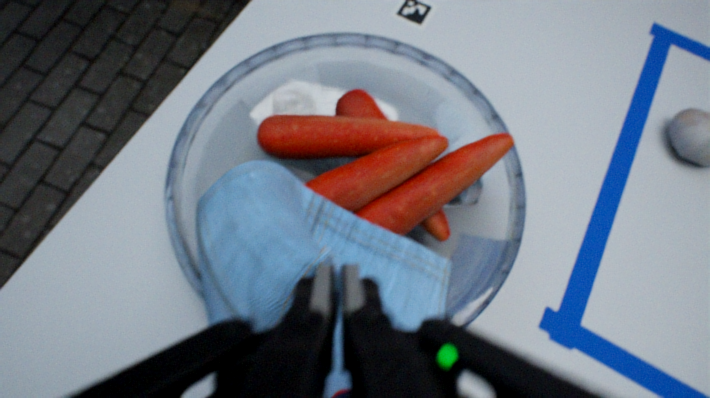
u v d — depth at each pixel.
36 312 0.347
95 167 1.149
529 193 0.411
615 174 0.424
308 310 0.111
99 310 0.351
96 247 0.369
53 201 1.108
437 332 0.104
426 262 0.309
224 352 0.096
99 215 0.379
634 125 0.446
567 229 0.400
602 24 0.494
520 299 0.374
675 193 0.421
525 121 0.440
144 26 1.325
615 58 0.477
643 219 0.409
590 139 0.437
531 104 0.448
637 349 0.365
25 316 0.346
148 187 0.391
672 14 0.506
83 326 0.346
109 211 0.381
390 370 0.083
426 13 0.484
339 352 0.279
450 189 0.306
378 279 0.309
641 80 0.468
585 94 0.457
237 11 1.367
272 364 0.083
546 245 0.393
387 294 0.304
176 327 0.349
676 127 0.419
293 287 0.166
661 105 0.458
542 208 0.407
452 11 0.488
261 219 0.219
